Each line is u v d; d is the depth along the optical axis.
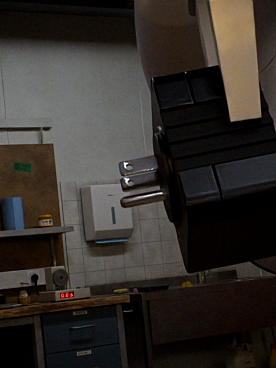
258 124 0.412
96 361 5.758
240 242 0.419
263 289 6.536
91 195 6.501
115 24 6.925
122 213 6.605
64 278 6.024
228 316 6.359
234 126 0.412
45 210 6.437
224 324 6.334
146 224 6.855
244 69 0.409
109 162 6.767
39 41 6.587
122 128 6.855
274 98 0.822
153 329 6.046
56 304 5.629
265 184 0.398
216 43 0.409
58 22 6.682
